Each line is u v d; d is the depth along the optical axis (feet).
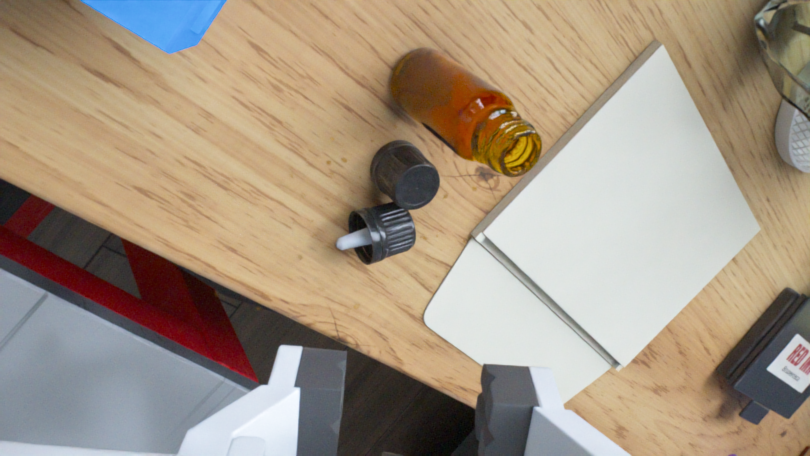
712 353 1.588
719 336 1.566
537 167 1.063
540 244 1.132
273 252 0.934
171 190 0.829
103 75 0.736
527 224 1.096
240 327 4.067
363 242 0.931
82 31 0.707
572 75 1.017
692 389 1.627
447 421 5.362
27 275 1.157
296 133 0.865
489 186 1.049
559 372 1.353
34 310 1.165
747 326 1.600
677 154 1.175
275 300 0.973
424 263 1.065
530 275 1.157
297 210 0.919
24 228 2.557
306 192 0.912
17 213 2.478
